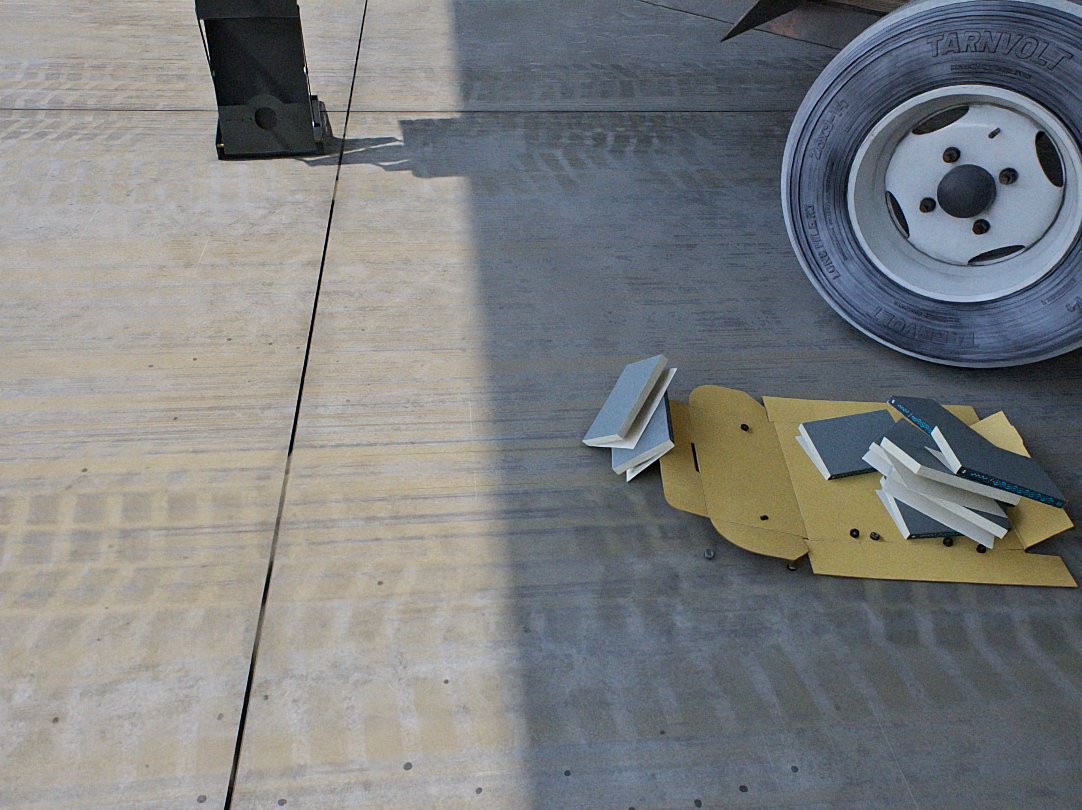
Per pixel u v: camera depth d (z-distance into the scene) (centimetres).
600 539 129.2
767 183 227.5
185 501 132.0
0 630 113.4
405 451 142.5
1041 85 131.5
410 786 99.2
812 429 144.8
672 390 157.8
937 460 127.3
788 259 196.8
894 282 161.9
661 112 263.7
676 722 106.6
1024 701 111.0
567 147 240.8
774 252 199.0
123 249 188.8
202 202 207.1
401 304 176.4
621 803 98.6
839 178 158.5
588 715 106.9
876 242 162.3
